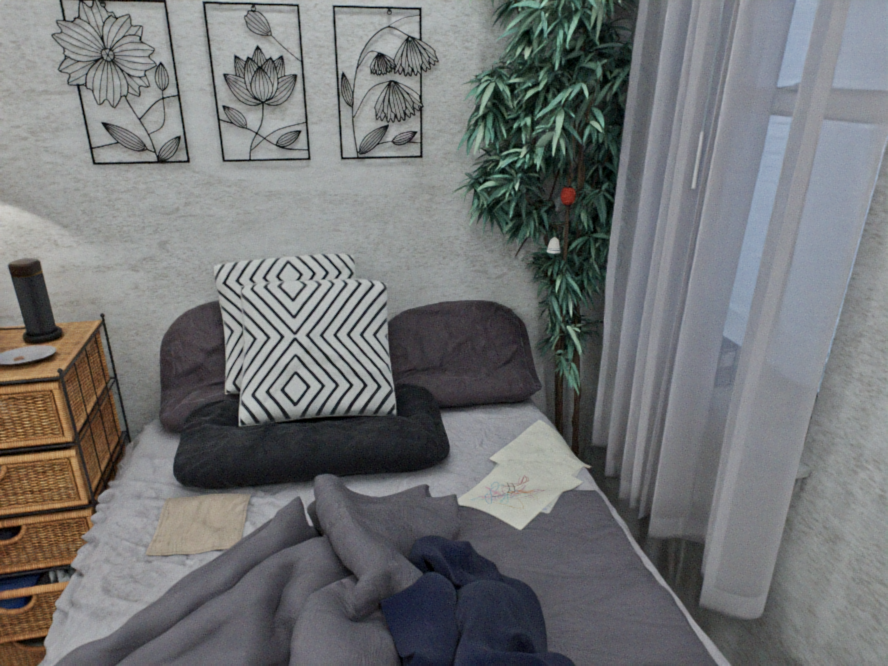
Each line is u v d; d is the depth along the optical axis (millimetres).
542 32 1639
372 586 1119
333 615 1055
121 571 1367
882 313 1185
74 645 1197
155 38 1688
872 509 1242
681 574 1935
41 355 1637
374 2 1772
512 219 1962
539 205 1928
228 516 1526
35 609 1837
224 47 1732
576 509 1517
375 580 1123
